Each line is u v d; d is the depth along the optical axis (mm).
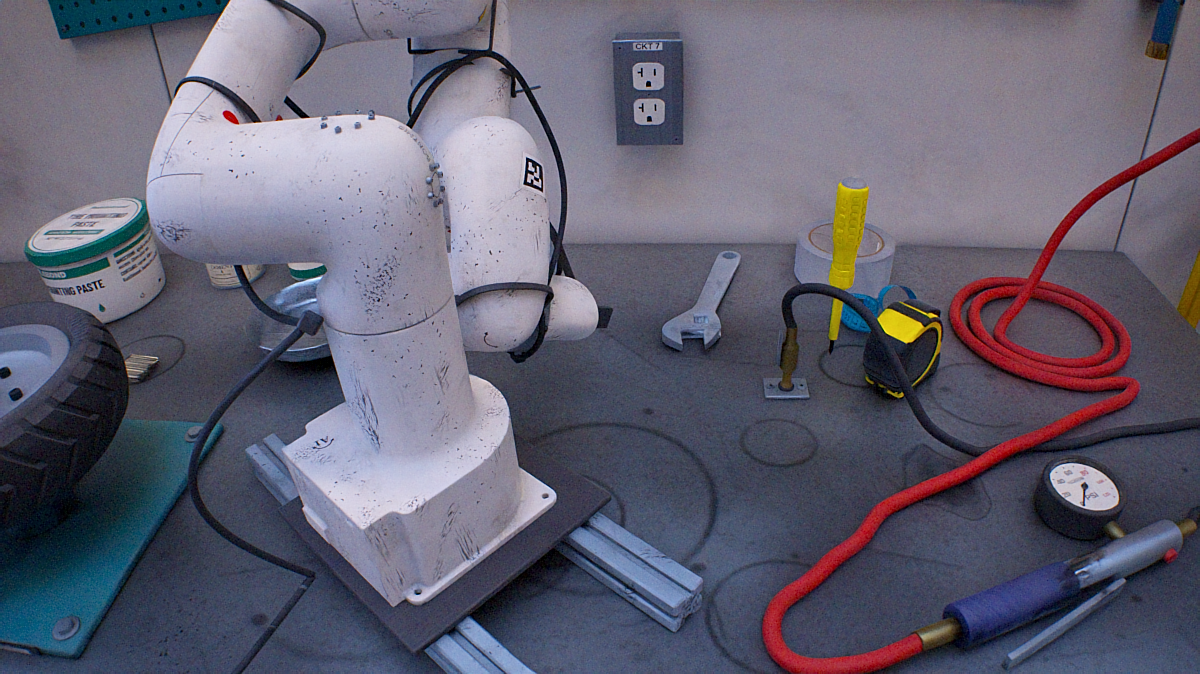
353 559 480
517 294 531
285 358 725
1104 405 629
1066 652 448
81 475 499
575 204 924
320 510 476
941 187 878
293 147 365
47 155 914
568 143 880
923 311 645
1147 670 428
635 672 461
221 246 382
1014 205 882
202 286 904
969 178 868
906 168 868
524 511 524
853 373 708
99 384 508
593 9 789
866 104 828
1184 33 739
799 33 789
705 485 596
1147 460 587
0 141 903
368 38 508
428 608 462
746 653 469
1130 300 799
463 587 476
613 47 768
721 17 785
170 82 852
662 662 467
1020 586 460
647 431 652
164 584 518
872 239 854
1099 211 876
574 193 916
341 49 825
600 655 473
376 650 477
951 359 720
